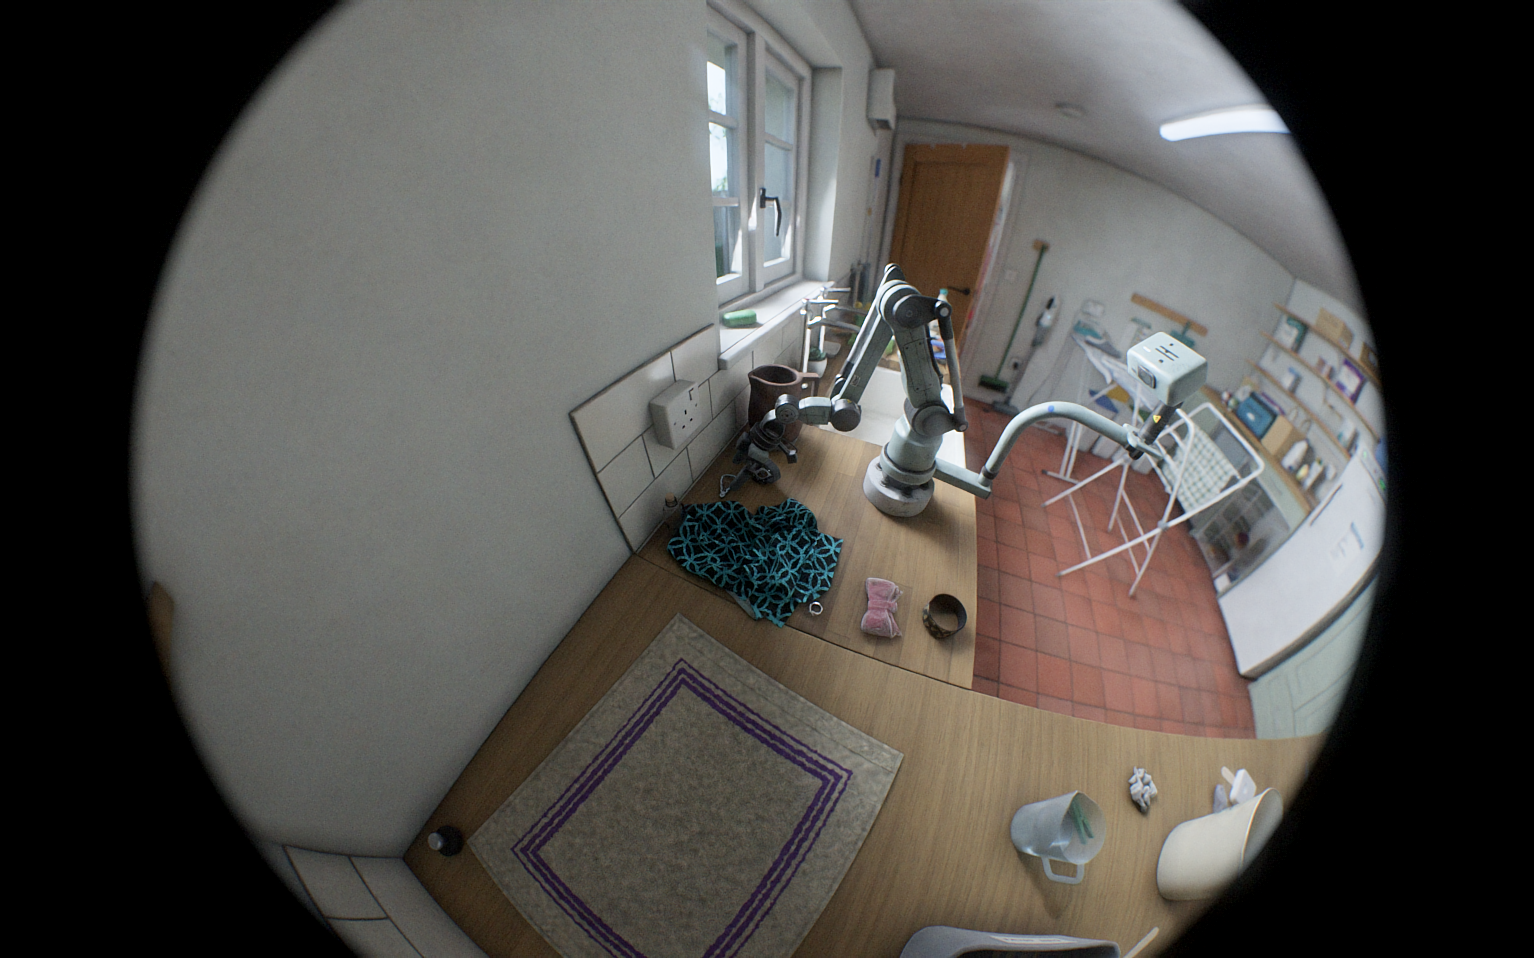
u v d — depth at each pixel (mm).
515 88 156
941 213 1835
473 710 298
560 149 224
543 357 307
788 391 665
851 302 1828
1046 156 1381
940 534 589
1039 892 163
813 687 402
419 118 111
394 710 201
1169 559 1377
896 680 402
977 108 1195
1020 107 998
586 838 247
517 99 164
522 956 117
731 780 313
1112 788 229
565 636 447
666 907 200
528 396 305
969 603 481
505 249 227
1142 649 1031
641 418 478
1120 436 345
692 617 479
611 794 291
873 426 1303
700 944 170
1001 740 322
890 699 383
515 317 263
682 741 346
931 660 418
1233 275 981
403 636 216
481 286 221
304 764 95
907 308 384
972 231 1710
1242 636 773
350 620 167
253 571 91
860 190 1306
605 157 270
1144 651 1021
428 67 90
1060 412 401
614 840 251
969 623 455
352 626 168
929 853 236
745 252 844
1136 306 1622
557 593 415
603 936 163
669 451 575
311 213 82
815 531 583
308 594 133
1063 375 2252
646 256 386
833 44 575
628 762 321
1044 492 1877
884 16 583
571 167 244
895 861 235
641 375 449
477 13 85
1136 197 1193
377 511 187
